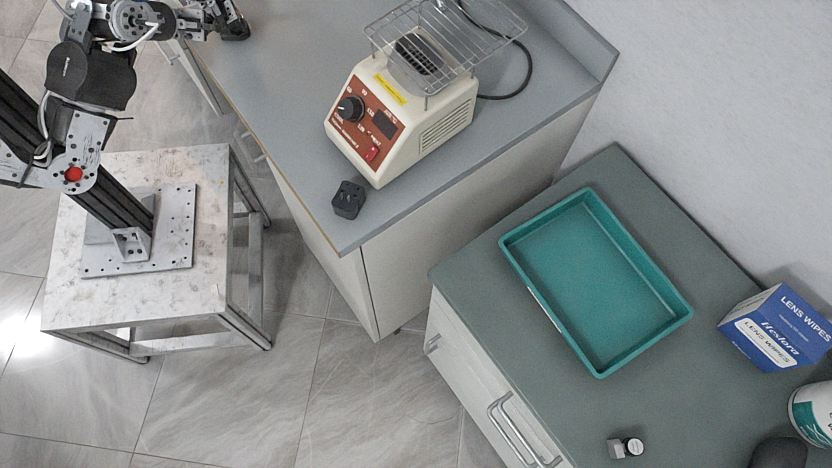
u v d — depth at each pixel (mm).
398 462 1548
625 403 851
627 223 971
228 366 1646
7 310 1705
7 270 1756
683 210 1020
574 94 982
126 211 1193
